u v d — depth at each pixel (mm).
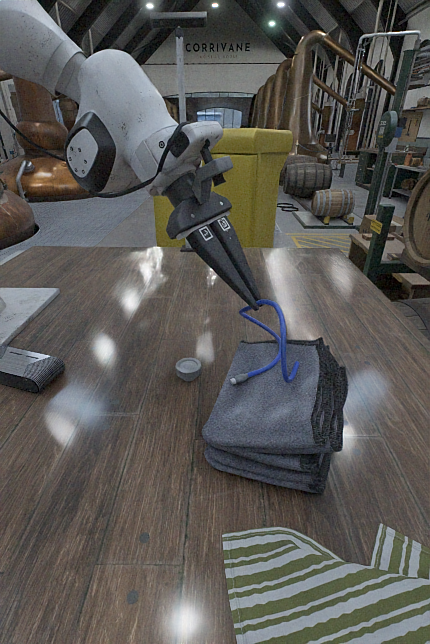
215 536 402
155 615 337
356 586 350
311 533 405
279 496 445
